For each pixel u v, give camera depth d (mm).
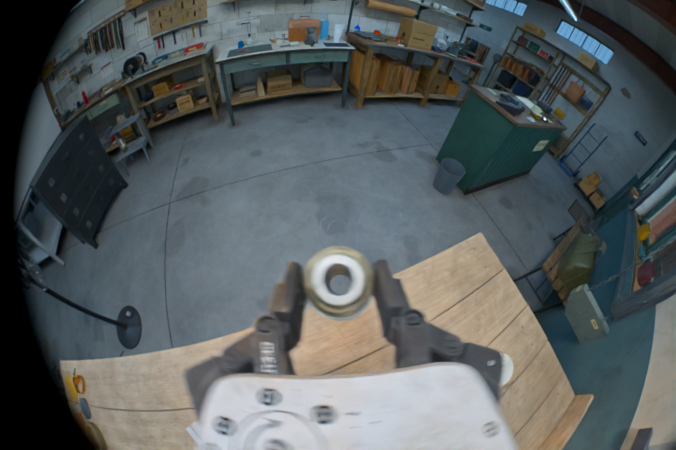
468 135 1818
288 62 1728
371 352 408
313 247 1404
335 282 1303
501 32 3691
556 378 412
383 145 2238
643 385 167
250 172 1631
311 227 1487
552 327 1009
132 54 797
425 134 2585
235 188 1502
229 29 1464
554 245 2011
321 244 1432
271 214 1462
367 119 2488
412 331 83
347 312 112
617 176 2612
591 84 2494
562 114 3241
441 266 575
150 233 1038
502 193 2277
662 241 683
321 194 1677
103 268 673
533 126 1509
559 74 3022
